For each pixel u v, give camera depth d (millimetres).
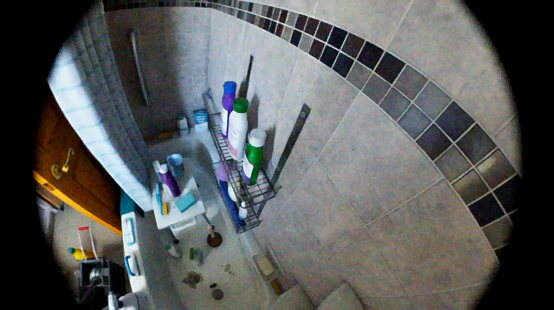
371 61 172
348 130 237
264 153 507
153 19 557
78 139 511
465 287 105
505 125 70
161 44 684
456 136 114
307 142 326
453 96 107
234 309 824
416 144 156
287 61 309
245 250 957
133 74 707
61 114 384
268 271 643
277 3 274
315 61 250
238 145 478
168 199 826
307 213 386
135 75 719
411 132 157
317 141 301
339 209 291
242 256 1069
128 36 535
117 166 532
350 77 207
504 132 71
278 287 724
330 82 239
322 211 336
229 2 470
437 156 136
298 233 447
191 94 1053
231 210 786
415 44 121
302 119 317
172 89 940
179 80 922
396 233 196
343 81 219
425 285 155
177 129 1210
